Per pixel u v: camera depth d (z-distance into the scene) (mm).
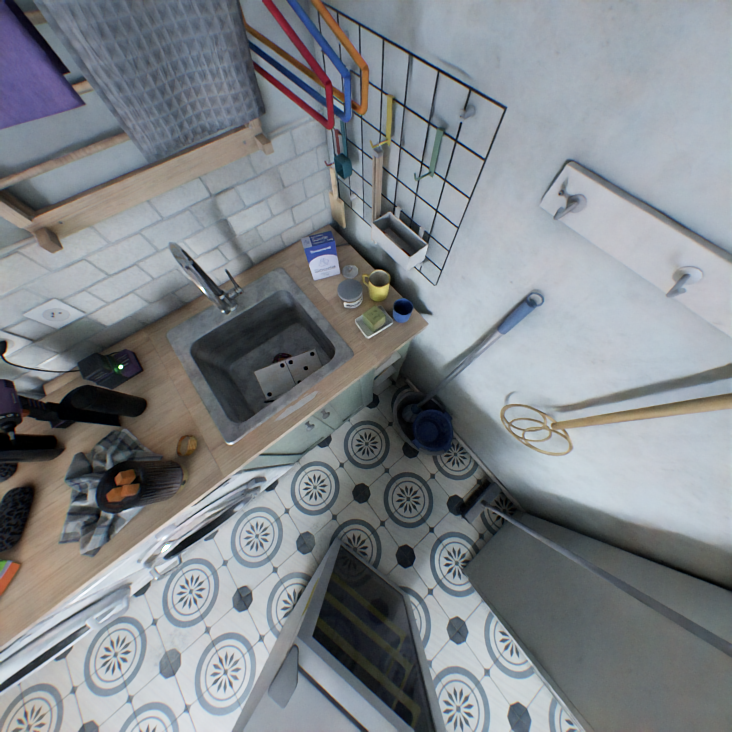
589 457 756
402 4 444
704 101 274
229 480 868
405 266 747
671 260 355
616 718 576
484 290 692
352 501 1521
